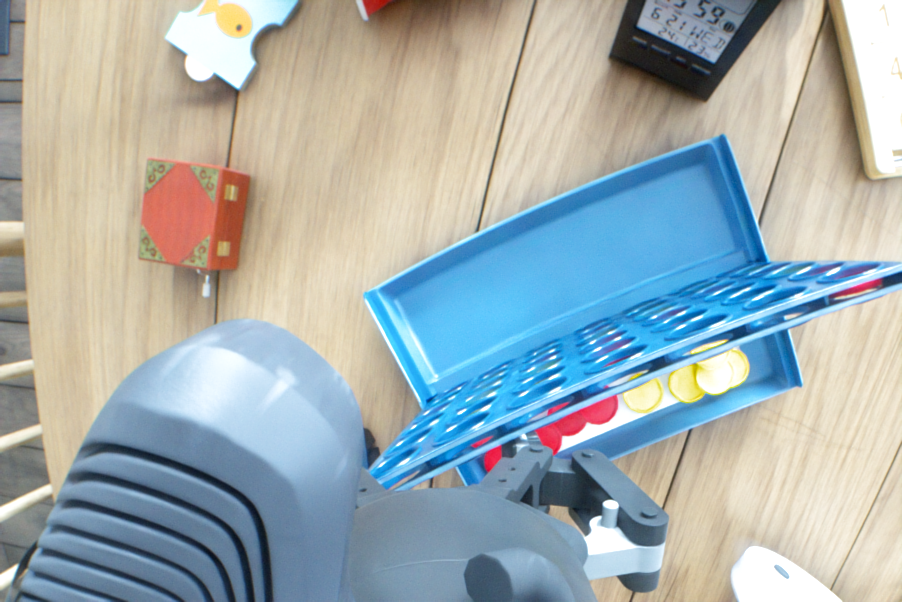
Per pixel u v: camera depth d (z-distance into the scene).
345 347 0.346
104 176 0.256
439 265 0.318
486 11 0.242
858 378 0.386
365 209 0.300
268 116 0.259
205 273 0.291
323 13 0.230
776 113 0.285
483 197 0.306
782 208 0.319
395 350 0.331
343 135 0.273
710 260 0.334
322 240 0.307
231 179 0.258
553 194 0.308
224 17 0.216
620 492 0.175
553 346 0.317
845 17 0.237
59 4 0.190
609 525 0.169
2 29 0.539
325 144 0.274
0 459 0.994
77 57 0.211
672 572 0.465
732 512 0.439
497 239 0.315
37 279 0.281
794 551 0.463
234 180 0.262
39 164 0.240
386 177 0.291
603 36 0.256
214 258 0.276
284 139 0.268
